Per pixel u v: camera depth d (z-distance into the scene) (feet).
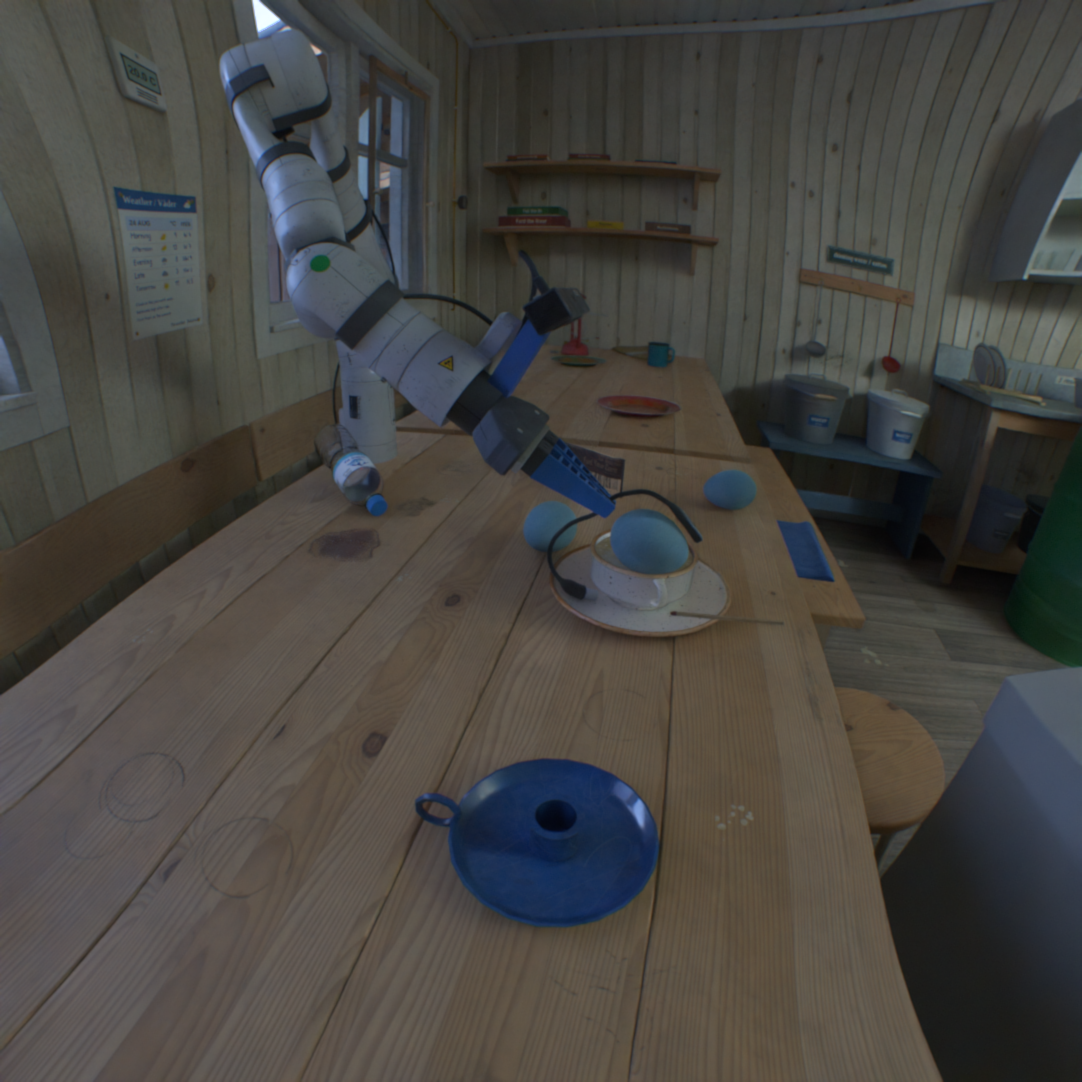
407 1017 0.720
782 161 6.380
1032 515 6.681
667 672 1.563
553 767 1.210
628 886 0.949
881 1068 0.626
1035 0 4.956
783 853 1.009
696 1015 0.719
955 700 4.680
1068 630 4.962
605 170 6.909
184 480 3.516
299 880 0.947
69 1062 0.617
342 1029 0.688
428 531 2.362
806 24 5.423
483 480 2.915
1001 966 1.304
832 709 1.396
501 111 6.954
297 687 1.473
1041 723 1.300
